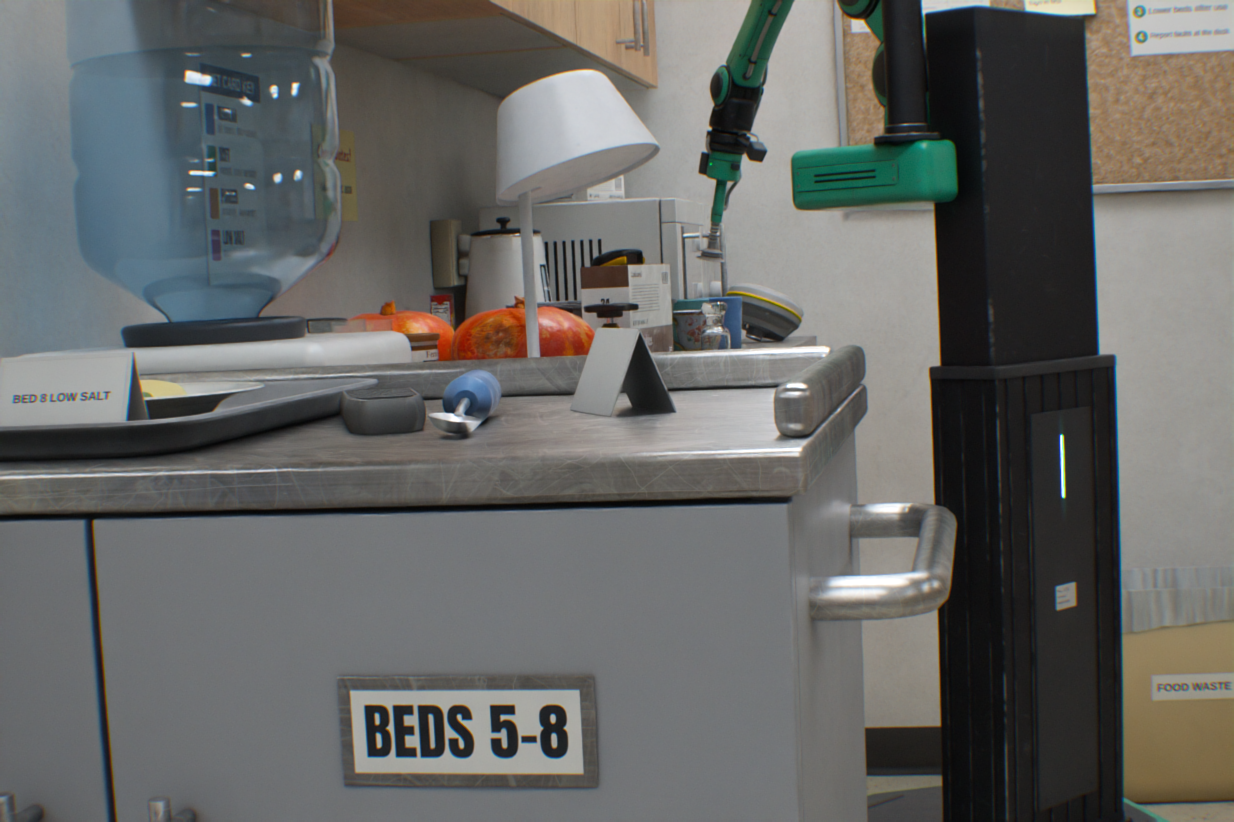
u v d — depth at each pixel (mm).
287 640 1072
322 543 1064
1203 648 3677
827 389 1159
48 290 2054
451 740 1056
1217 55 3864
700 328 3164
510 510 1045
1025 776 2588
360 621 1063
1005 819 2565
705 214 3882
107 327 2196
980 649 2578
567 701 1043
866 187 2572
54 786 1104
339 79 3039
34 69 2031
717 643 1029
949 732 2629
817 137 4034
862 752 1516
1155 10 3879
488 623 1051
